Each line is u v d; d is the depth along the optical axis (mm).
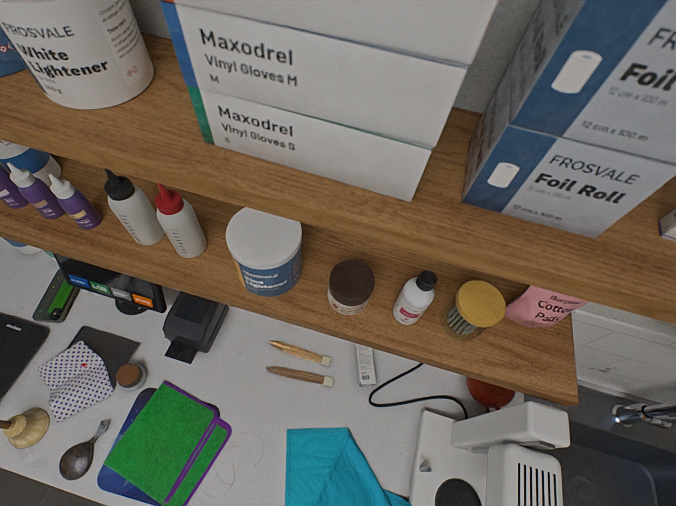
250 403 881
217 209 715
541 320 586
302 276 651
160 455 802
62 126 365
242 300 619
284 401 889
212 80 295
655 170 266
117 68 362
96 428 829
